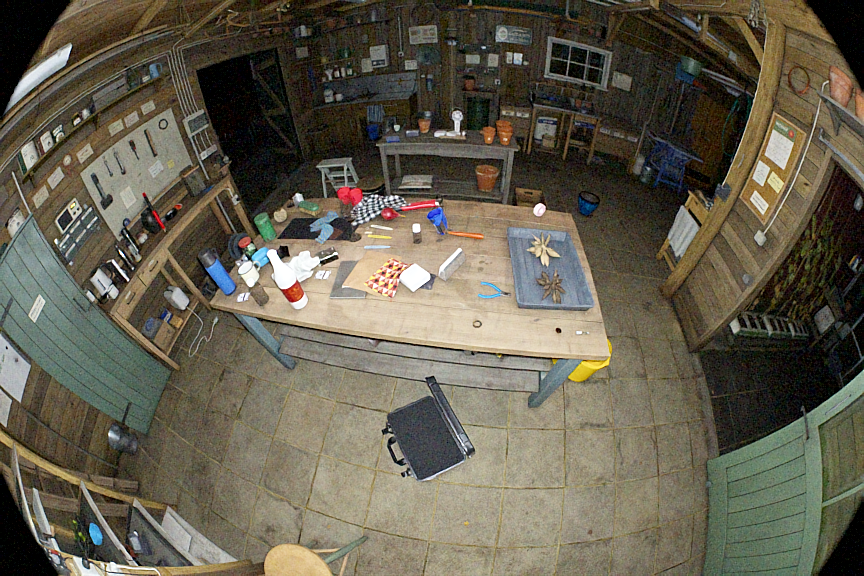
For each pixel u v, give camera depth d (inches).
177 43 37.51
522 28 105.23
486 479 49.90
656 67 94.40
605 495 43.90
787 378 46.69
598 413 57.07
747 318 63.02
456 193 100.51
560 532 40.20
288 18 82.30
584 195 108.99
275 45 89.13
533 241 49.21
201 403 57.98
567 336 36.30
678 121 117.71
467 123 153.49
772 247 31.03
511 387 54.03
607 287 82.72
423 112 157.17
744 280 40.48
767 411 42.85
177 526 29.00
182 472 43.36
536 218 54.19
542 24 100.16
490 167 99.50
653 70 98.50
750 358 57.81
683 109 106.53
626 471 46.55
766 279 34.98
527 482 48.69
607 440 52.38
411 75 140.19
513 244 48.67
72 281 24.61
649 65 97.10
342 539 40.64
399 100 138.02
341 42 121.87
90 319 31.15
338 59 131.93
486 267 45.15
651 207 119.00
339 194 56.37
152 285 63.99
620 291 81.48
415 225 47.10
